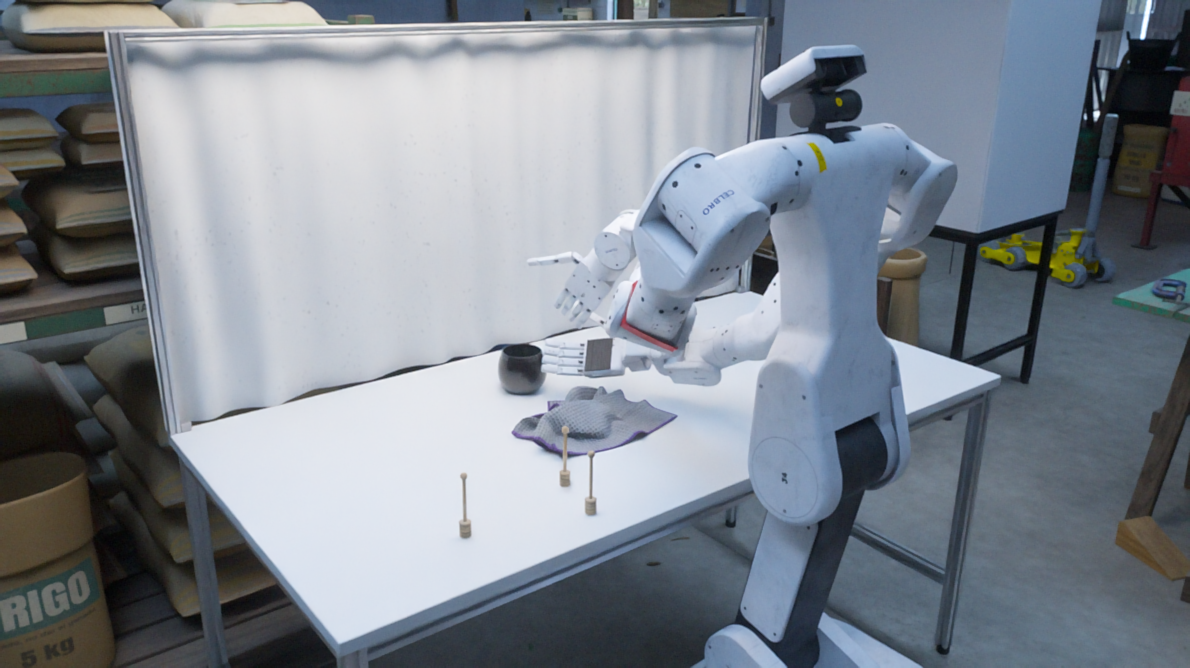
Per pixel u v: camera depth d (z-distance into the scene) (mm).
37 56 1672
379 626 1321
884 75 3583
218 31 1715
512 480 1706
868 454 1493
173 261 1805
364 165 1998
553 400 2031
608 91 2314
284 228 1928
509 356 2026
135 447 2276
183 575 2256
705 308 2609
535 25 2098
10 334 1731
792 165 1308
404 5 5857
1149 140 7401
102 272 1871
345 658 1313
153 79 1704
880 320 3312
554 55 2191
